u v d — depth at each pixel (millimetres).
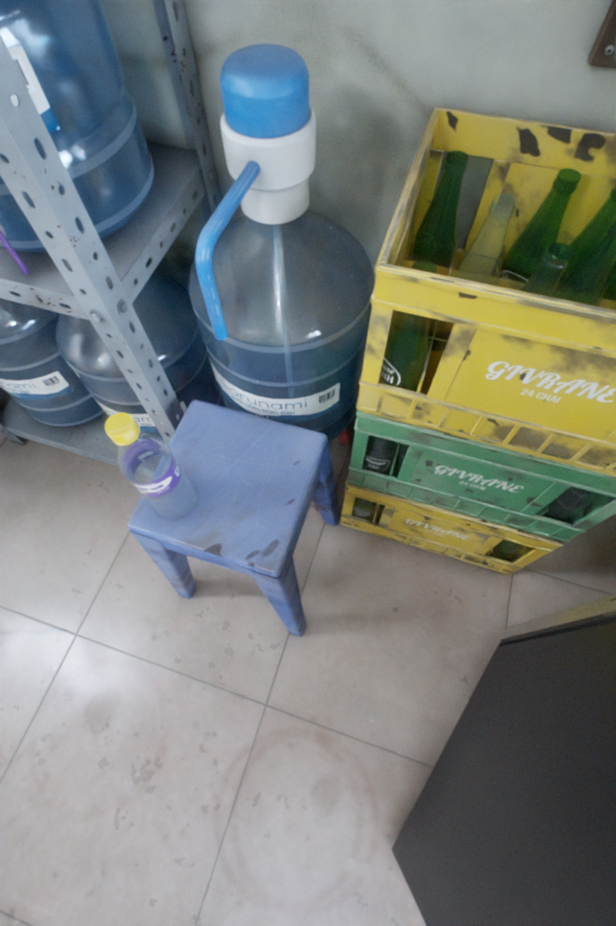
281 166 470
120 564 1076
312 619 1012
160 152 689
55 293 566
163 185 653
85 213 480
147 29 577
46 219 453
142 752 906
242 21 539
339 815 854
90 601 1039
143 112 672
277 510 662
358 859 825
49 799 874
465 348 478
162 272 960
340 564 1066
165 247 645
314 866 822
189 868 824
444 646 982
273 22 531
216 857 830
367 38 517
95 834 849
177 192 645
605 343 419
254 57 428
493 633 992
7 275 576
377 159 627
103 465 1195
